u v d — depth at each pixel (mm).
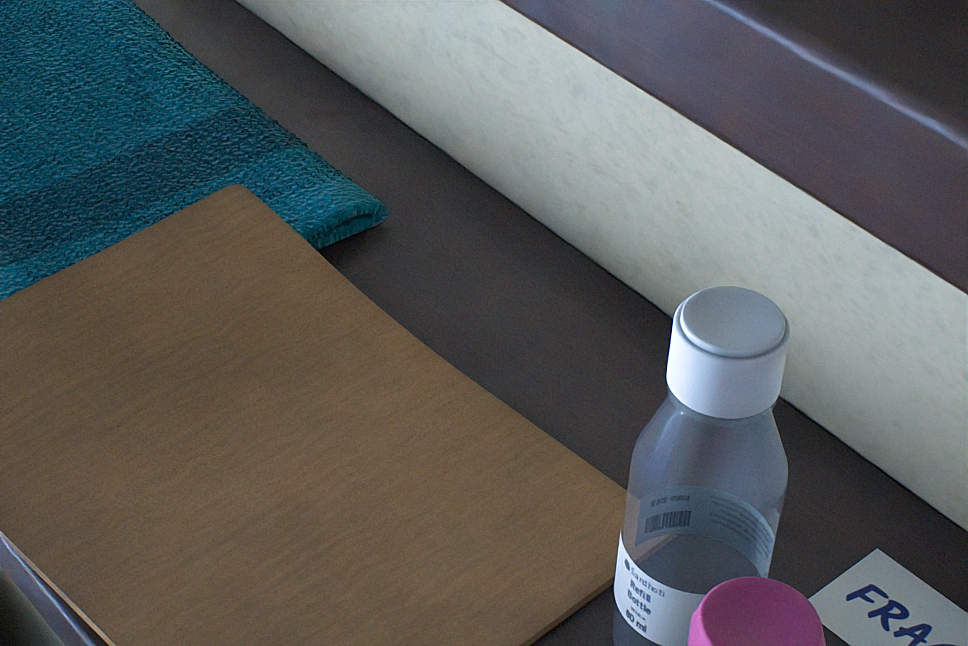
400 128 690
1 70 701
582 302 611
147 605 496
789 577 515
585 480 539
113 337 572
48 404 551
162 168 652
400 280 617
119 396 556
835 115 182
